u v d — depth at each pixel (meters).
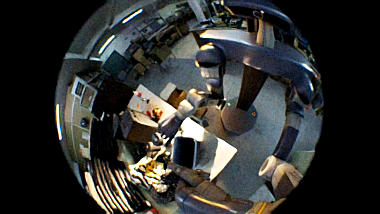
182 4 3.446
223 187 0.778
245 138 0.974
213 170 0.386
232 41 0.189
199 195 0.057
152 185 0.290
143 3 0.800
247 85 0.498
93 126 0.454
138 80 3.120
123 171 0.399
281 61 0.108
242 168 0.809
